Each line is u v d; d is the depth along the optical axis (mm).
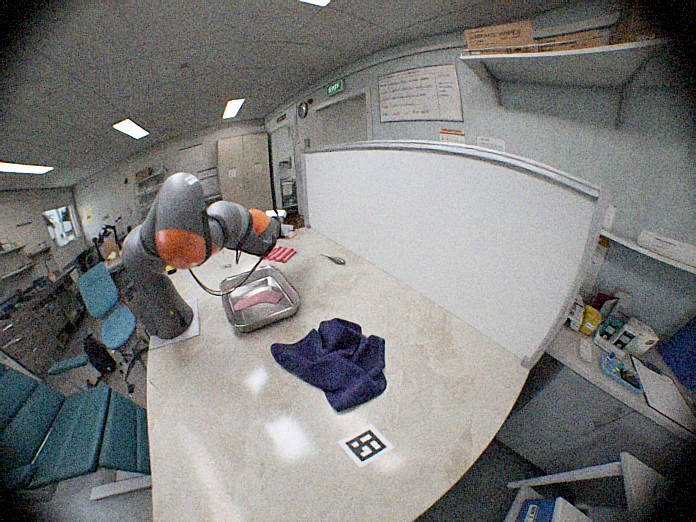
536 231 392
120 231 2778
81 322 1254
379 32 813
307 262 1179
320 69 1680
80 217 1729
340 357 525
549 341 352
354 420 428
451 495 436
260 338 691
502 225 497
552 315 364
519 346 487
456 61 733
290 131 4529
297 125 2836
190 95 1394
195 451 260
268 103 2888
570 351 354
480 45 402
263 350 643
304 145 2690
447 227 690
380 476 269
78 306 1376
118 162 2123
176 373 487
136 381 979
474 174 528
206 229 404
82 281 679
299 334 715
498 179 459
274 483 242
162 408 341
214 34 519
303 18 609
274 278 1027
